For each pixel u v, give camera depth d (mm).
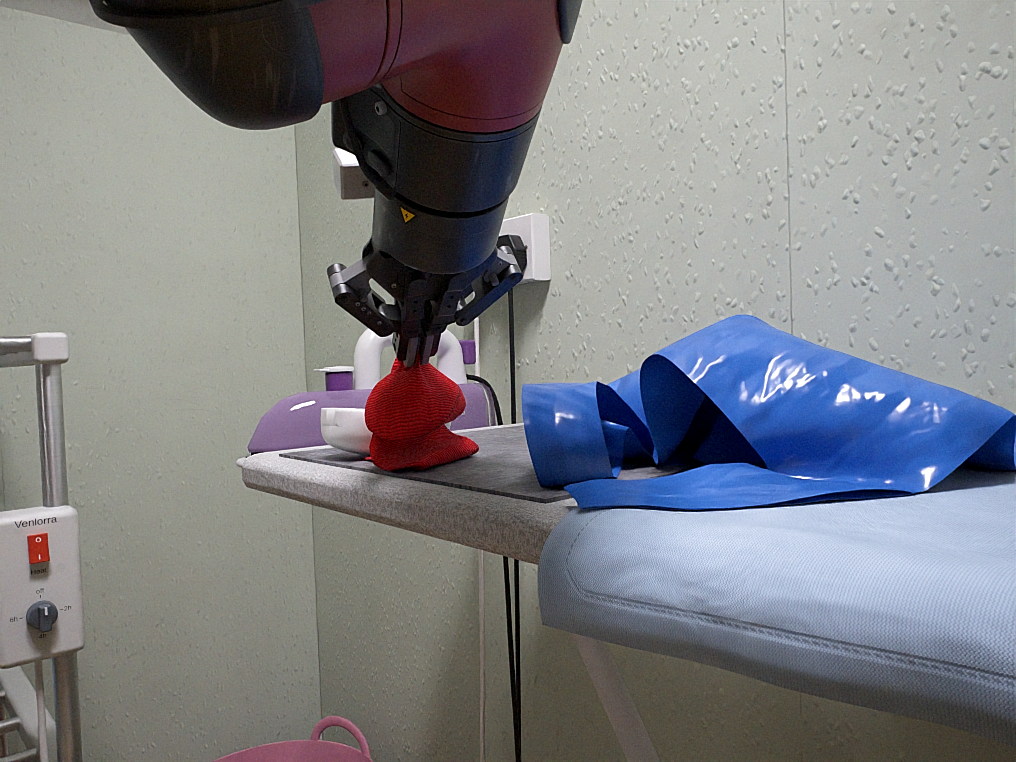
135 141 1363
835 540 291
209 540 1449
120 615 1349
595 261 962
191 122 1426
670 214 873
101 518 1329
